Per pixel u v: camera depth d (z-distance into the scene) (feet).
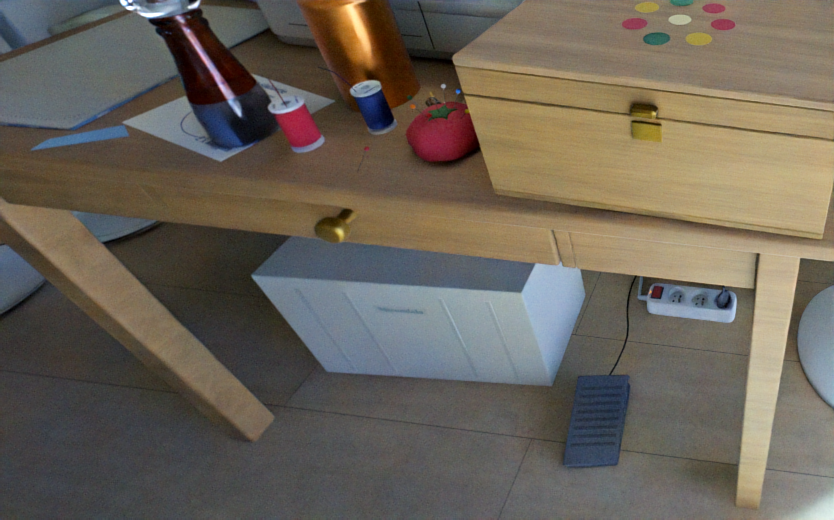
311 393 3.096
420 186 1.493
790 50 1.351
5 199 1.828
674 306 3.591
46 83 1.778
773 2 1.612
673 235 1.432
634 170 1.355
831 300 3.756
